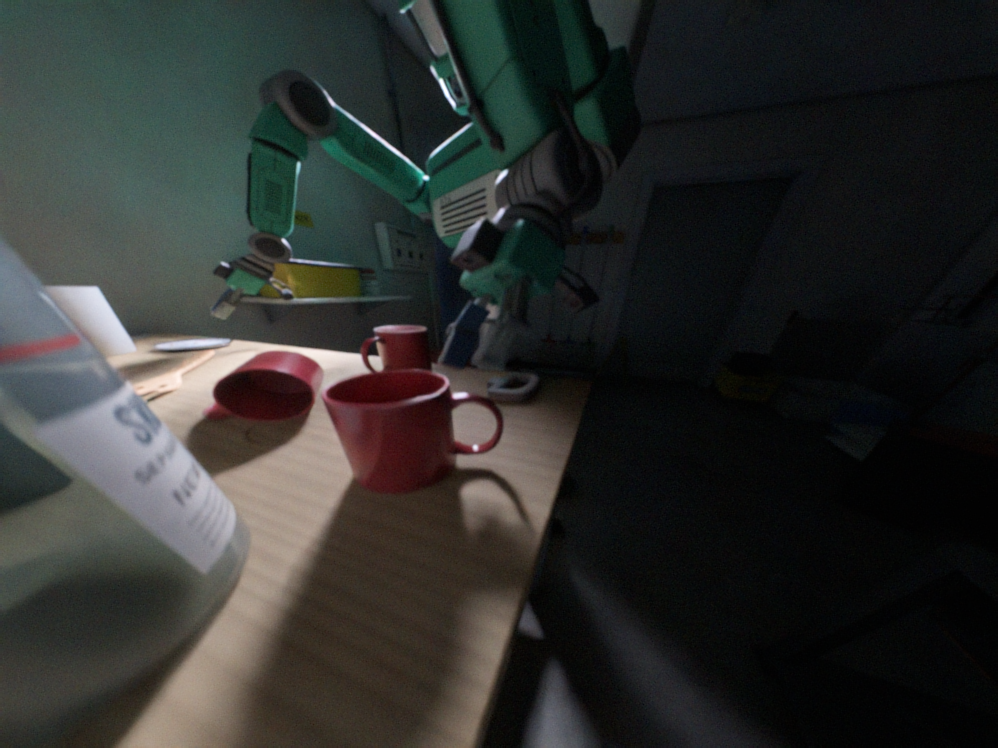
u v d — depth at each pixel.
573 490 1.267
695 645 0.720
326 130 0.550
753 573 0.909
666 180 2.017
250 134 0.516
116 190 0.695
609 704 0.614
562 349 2.874
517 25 0.180
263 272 0.610
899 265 1.875
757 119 1.744
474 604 0.133
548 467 0.236
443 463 0.210
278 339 1.113
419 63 1.422
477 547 0.162
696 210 2.107
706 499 1.230
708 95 1.620
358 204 1.294
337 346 1.362
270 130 0.508
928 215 1.728
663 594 0.839
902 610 0.465
